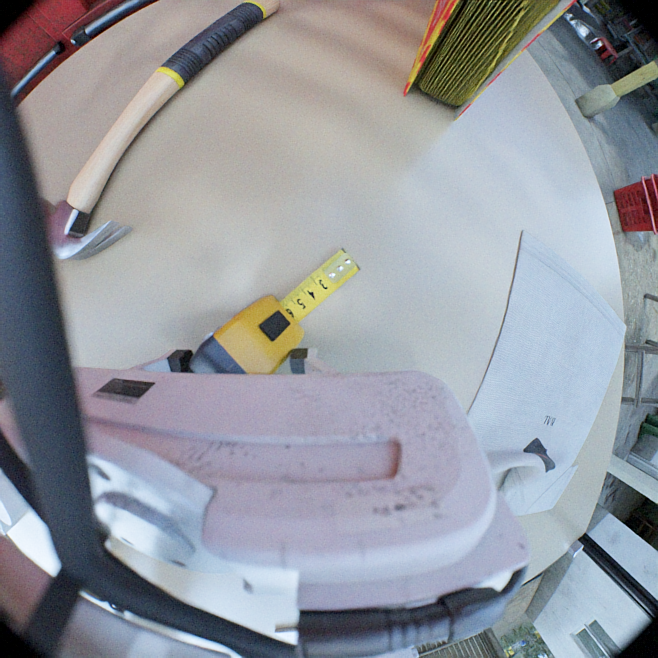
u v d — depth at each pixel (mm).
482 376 203
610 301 210
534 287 194
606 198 1029
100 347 175
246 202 171
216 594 229
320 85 159
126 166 156
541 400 212
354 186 175
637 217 887
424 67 131
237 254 176
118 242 165
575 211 190
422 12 145
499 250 189
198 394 84
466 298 192
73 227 140
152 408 74
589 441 240
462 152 175
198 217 169
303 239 178
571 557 1235
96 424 65
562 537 283
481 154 176
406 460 56
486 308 195
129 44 126
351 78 159
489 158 177
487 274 191
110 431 63
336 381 94
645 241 1113
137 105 127
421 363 197
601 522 1116
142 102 127
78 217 140
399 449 63
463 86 132
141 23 120
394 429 68
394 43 154
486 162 177
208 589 226
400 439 64
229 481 51
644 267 1141
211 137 160
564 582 1254
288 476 56
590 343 210
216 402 80
